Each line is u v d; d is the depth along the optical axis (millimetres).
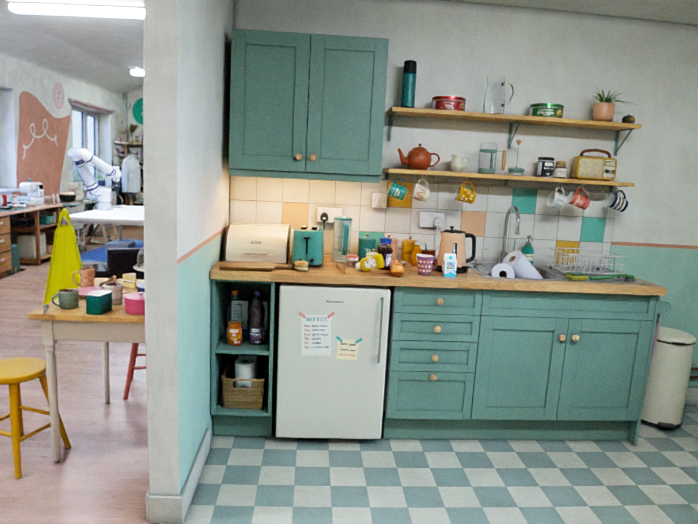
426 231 3340
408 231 3333
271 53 2819
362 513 2338
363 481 2584
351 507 2376
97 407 3187
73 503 2278
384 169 3230
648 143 3344
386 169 3140
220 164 2880
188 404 2312
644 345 2945
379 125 2909
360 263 2868
